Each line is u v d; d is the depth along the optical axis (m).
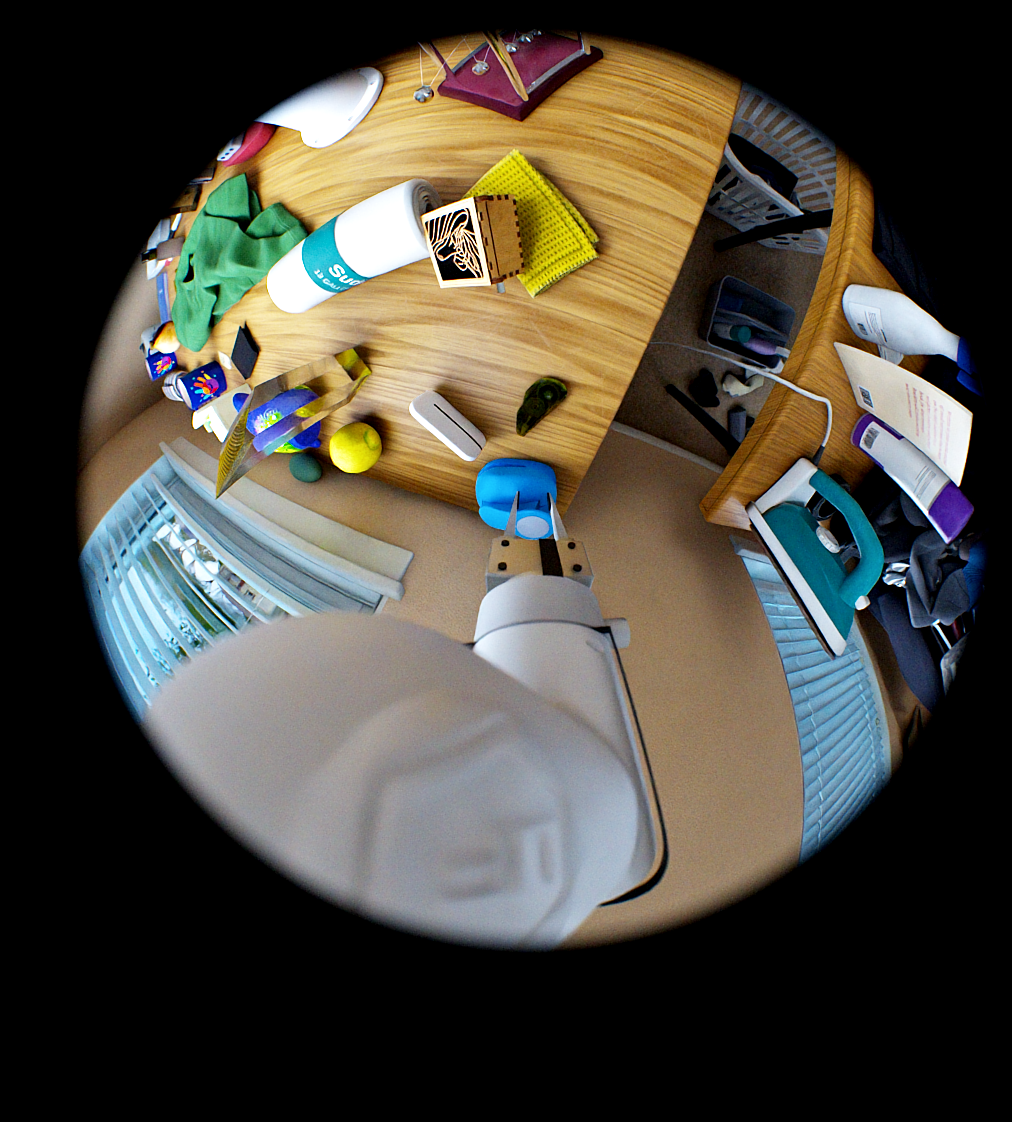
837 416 0.197
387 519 0.382
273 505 0.303
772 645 0.356
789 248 0.342
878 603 0.378
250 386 0.283
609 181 0.110
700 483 0.840
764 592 0.528
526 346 0.227
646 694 0.269
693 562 0.501
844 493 0.178
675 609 0.393
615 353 0.217
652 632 0.349
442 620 0.292
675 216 0.119
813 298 0.145
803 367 0.186
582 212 0.134
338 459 0.277
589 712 0.061
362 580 0.269
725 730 0.224
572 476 0.329
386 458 0.358
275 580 0.283
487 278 0.140
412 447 0.336
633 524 0.546
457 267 0.142
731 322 0.643
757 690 0.276
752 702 0.258
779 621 0.461
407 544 0.360
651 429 1.014
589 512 0.536
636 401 0.944
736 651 0.339
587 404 0.259
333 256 0.118
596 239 0.142
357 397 0.288
